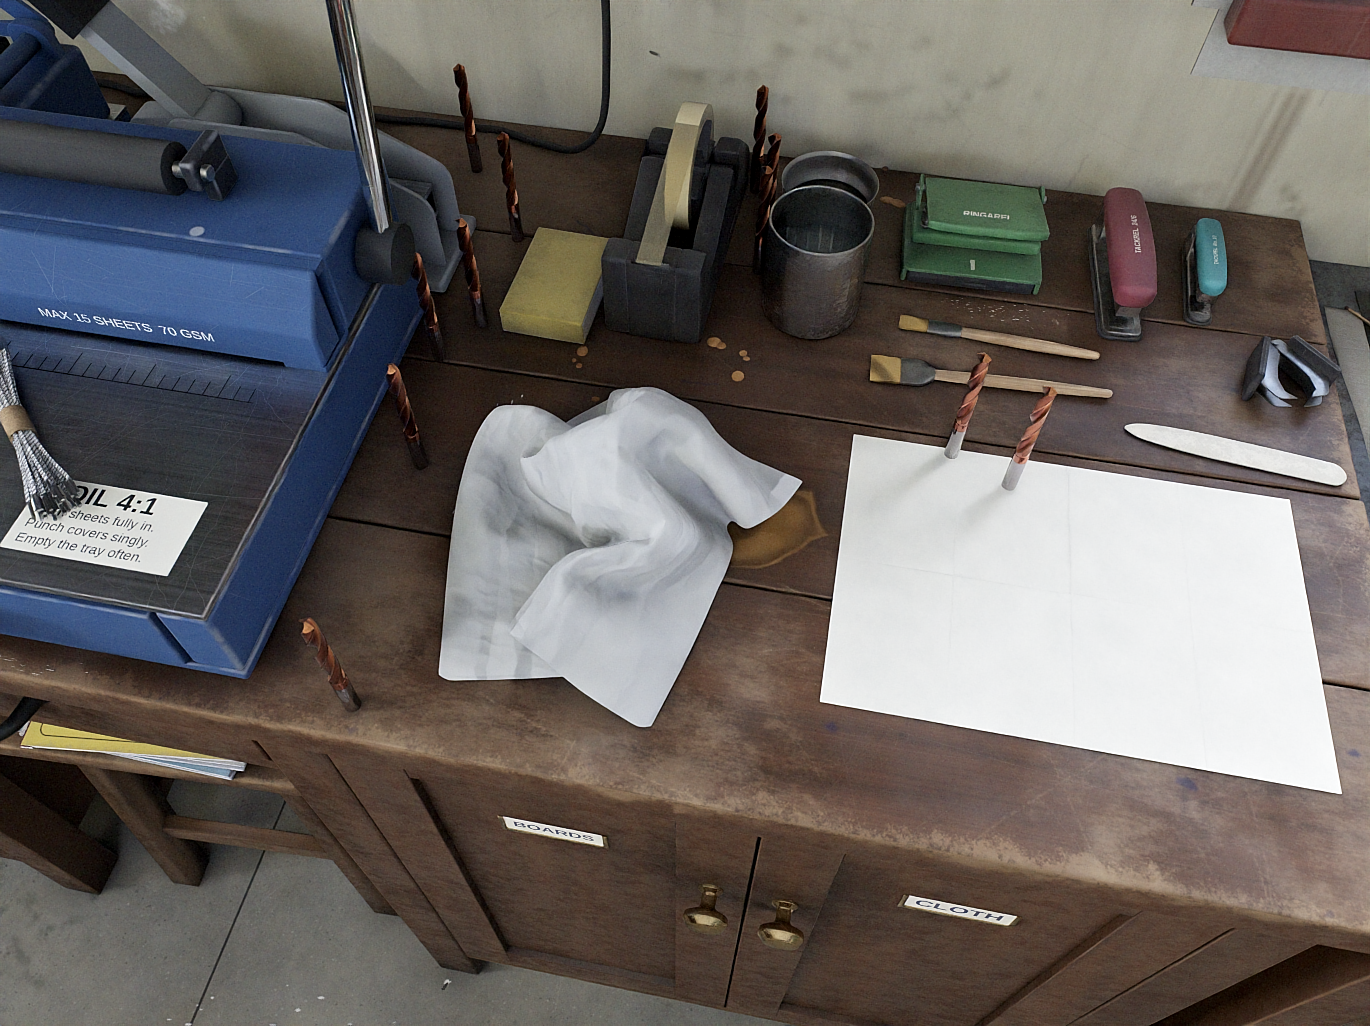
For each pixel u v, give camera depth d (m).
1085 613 0.660
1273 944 0.662
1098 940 0.727
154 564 0.572
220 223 0.643
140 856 1.360
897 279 0.838
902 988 0.966
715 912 0.771
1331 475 0.722
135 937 1.302
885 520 0.700
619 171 0.914
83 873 1.289
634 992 1.271
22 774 1.176
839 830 0.580
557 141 0.938
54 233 0.636
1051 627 0.654
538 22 0.875
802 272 0.745
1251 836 0.580
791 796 0.591
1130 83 0.822
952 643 0.647
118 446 0.620
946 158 0.905
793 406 0.759
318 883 1.342
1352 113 0.808
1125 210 0.812
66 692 0.635
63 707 0.739
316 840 1.204
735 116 0.911
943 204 0.796
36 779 1.201
